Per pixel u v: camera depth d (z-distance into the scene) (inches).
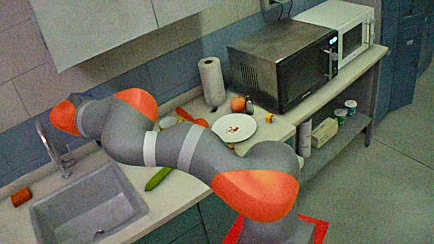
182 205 44.46
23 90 50.48
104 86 58.03
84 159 59.25
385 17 71.11
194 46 65.17
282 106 57.69
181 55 64.31
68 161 55.47
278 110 59.41
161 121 57.22
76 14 38.74
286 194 27.27
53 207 52.92
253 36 66.26
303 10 79.02
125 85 60.19
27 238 44.47
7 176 53.70
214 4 48.81
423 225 59.28
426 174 70.86
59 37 38.63
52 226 53.90
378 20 72.25
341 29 62.28
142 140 32.89
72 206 54.86
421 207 63.49
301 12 78.84
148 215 44.29
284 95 56.79
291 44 58.92
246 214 28.48
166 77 64.29
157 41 60.44
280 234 32.21
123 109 34.29
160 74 63.32
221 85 62.67
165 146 32.08
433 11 93.85
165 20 45.48
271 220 27.75
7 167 53.18
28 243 43.54
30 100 51.68
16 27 46.53
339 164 85.28
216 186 30.17
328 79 63.40
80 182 54.15
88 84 56.28
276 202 26.88
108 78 57.90
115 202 57.77
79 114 40.51
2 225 47.81
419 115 90.42
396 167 76.96
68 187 53.31
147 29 44.54
